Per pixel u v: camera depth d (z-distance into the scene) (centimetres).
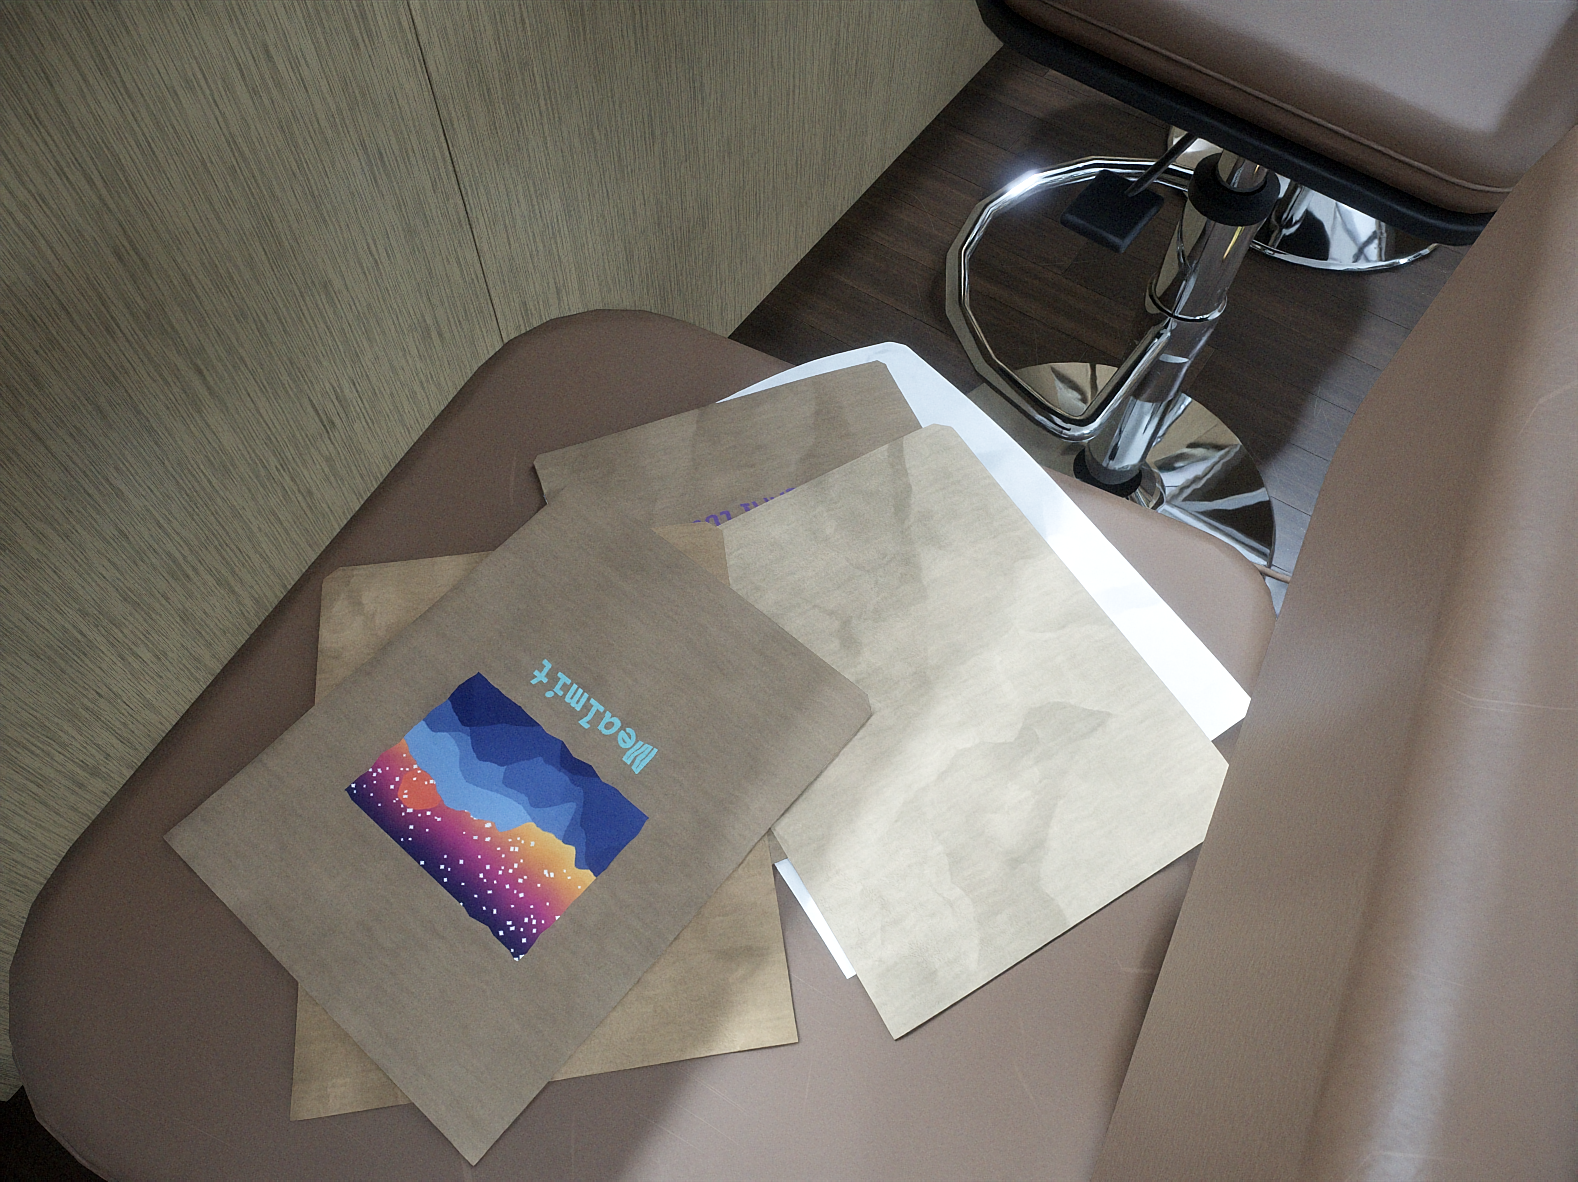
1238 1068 18.6
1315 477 126.9
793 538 44.0
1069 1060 35.2
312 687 40.8
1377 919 16.1
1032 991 36.2
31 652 71.6
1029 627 42.3
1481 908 15.2
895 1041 35.3
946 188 148.8
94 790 82.6
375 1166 33.3
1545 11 62.1
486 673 41.0
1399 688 19.2
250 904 36.8
